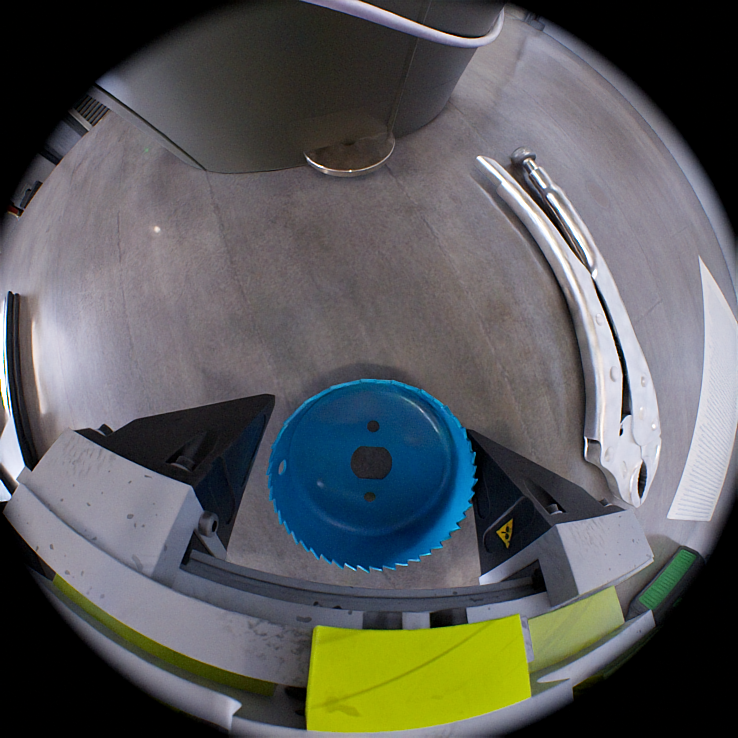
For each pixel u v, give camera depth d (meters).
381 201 0.125
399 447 0.119
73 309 0.124
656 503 0.117
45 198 0.131
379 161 0.112
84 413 0.121
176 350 0.122
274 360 0.122
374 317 0.123
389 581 0.118
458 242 0.124
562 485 0.072
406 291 0.123
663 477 0.118
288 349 0.122
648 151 0.129
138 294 0.124
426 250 0.124
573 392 0.121
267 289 0.123
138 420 0.059
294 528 0.094
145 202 0.126
